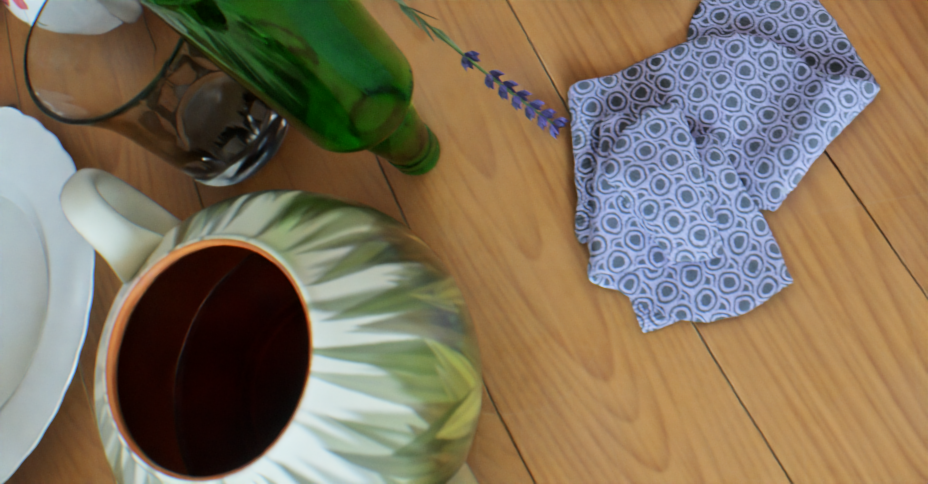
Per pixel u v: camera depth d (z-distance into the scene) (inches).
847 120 19.09
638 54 20.02
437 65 19.79
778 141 18.69
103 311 17.00
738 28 20.25
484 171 18.75
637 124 18.43
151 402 14.10
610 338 17.34
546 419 16.61
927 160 19.10
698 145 18.75
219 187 18.36
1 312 16.61
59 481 15.36
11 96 19.10
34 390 15.29
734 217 18.16
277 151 18.78
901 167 19.02
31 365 15.65
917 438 16.66
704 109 19.29
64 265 16.49
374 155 18.83
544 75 19.75
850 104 19.13
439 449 13.23
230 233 12.74
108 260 12.65
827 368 17.20
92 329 16.81
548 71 19.81
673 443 16.51
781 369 17.17
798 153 18.49
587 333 17.36
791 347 17.36
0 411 15.27
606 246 17.49
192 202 18.18
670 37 20.22
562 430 16.53
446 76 19.68
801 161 18.48
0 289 16.83
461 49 19.98
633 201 17.63
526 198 18.52
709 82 19.47
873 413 16.85
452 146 18.97
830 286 17.90
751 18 20.36
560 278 17.82
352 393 12.14
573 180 18.72
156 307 14.40
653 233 17.74
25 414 15.05
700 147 18.70
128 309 12.08
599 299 17.66
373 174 18.64
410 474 12.68
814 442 16.59
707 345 17.37
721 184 18.29
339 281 12.82
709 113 19.23
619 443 16.47
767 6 20.47
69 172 17.31
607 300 17.66
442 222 18.24
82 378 16.35
